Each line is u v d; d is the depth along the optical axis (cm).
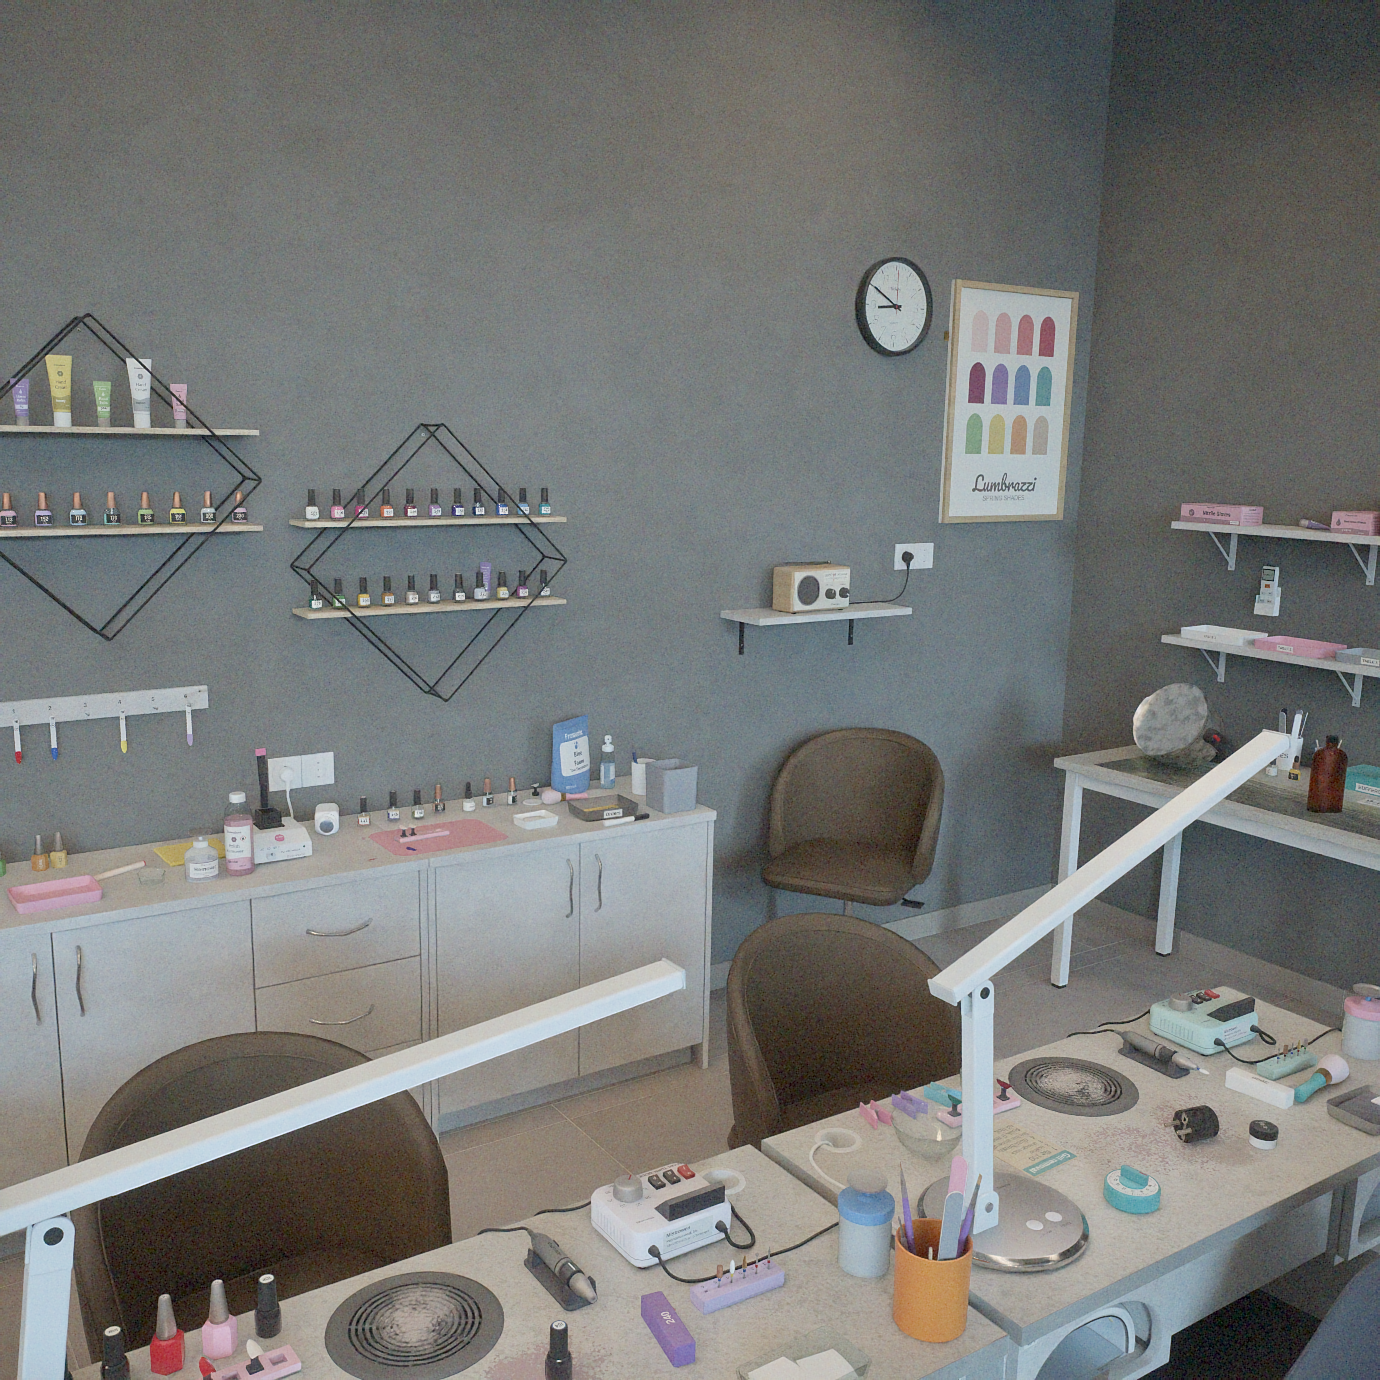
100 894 289.3
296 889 305.5
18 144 290.9
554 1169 329.3
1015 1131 193.0
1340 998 426.8
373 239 336.5
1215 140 437.0
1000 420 464.7
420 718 365.3
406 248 341.5
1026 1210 170.3
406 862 319.6
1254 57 423.4
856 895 386.2
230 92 312.5
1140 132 459.8
